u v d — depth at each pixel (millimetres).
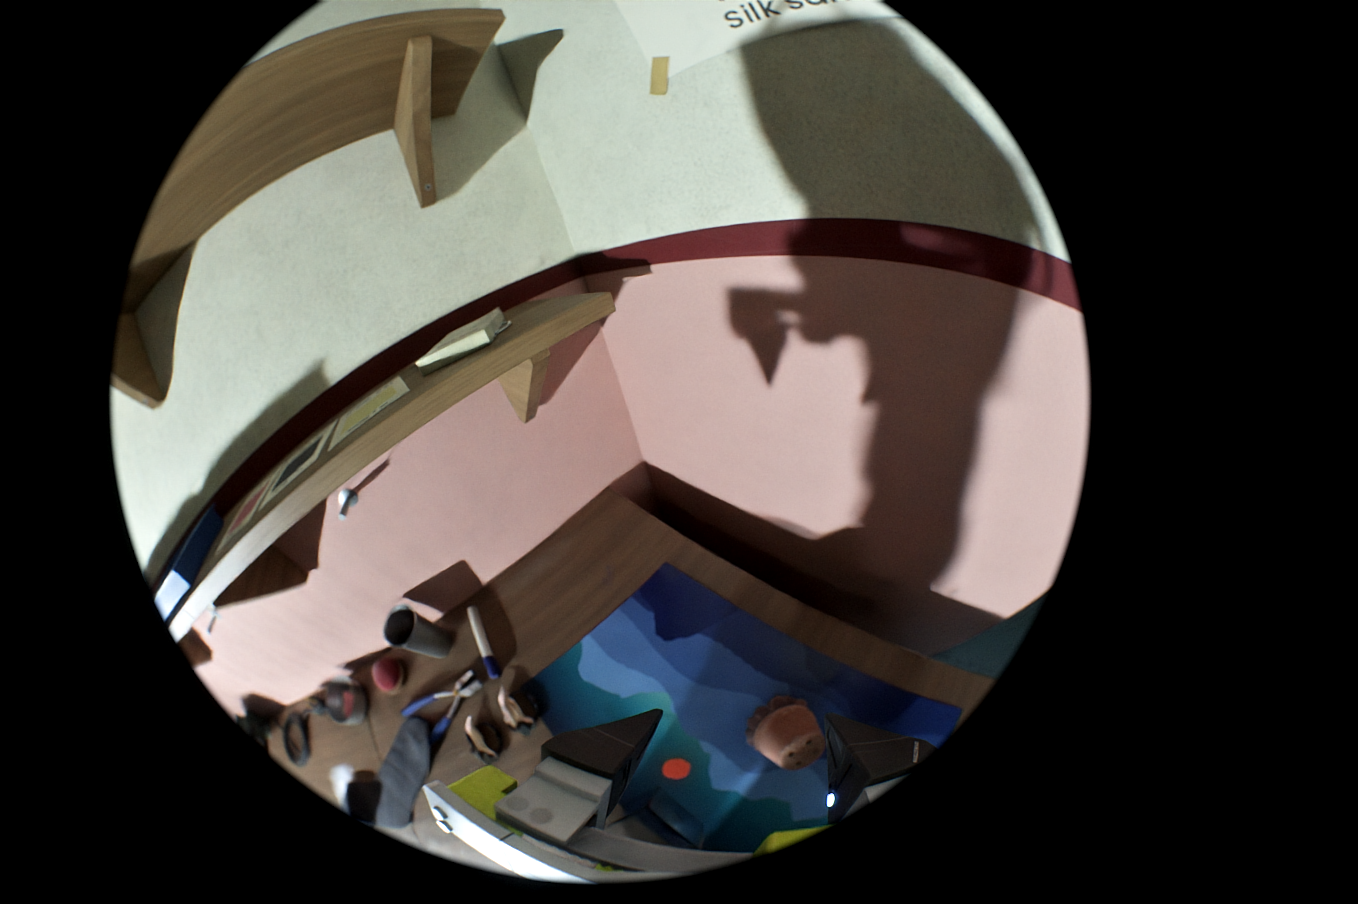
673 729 161
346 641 236
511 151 270
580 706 207
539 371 238
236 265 110
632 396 477
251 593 95
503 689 230
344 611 240
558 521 471
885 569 212
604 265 347
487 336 187
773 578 438
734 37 75
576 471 469
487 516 381
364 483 261
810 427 244
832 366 196
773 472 317
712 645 238
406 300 257
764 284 209
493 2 110
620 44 126
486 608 356
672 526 671
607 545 414
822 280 167
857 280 144
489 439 360
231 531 83
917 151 54
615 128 204
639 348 393
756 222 181
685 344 324
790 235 167
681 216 228
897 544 190
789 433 270
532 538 443
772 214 167
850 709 95
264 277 140
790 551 361
